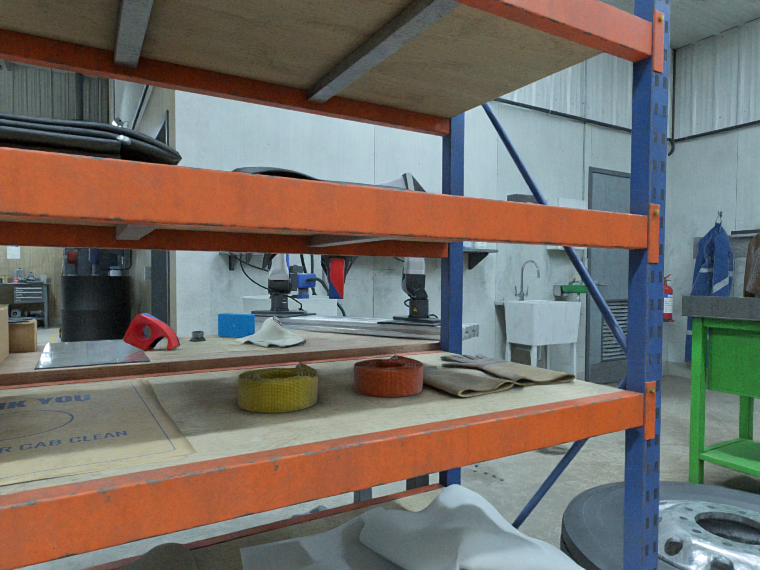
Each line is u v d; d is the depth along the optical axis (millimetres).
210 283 3285
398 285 3992
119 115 7871
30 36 938
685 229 5630
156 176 516
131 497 513
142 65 1031
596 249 5140
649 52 909
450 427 713
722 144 5299
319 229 606
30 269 10926
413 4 814
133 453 601
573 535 1691
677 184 5701
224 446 629
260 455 595
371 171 3845
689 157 5586
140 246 1039
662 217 939
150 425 713
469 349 4366
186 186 530
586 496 1960
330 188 611
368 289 3861
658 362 946
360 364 947
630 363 954
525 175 1200
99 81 11468
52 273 11124
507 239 754
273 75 1118
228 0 815
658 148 927
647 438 933
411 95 1235
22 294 10316
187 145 3193
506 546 914
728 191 5253
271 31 917
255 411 784
